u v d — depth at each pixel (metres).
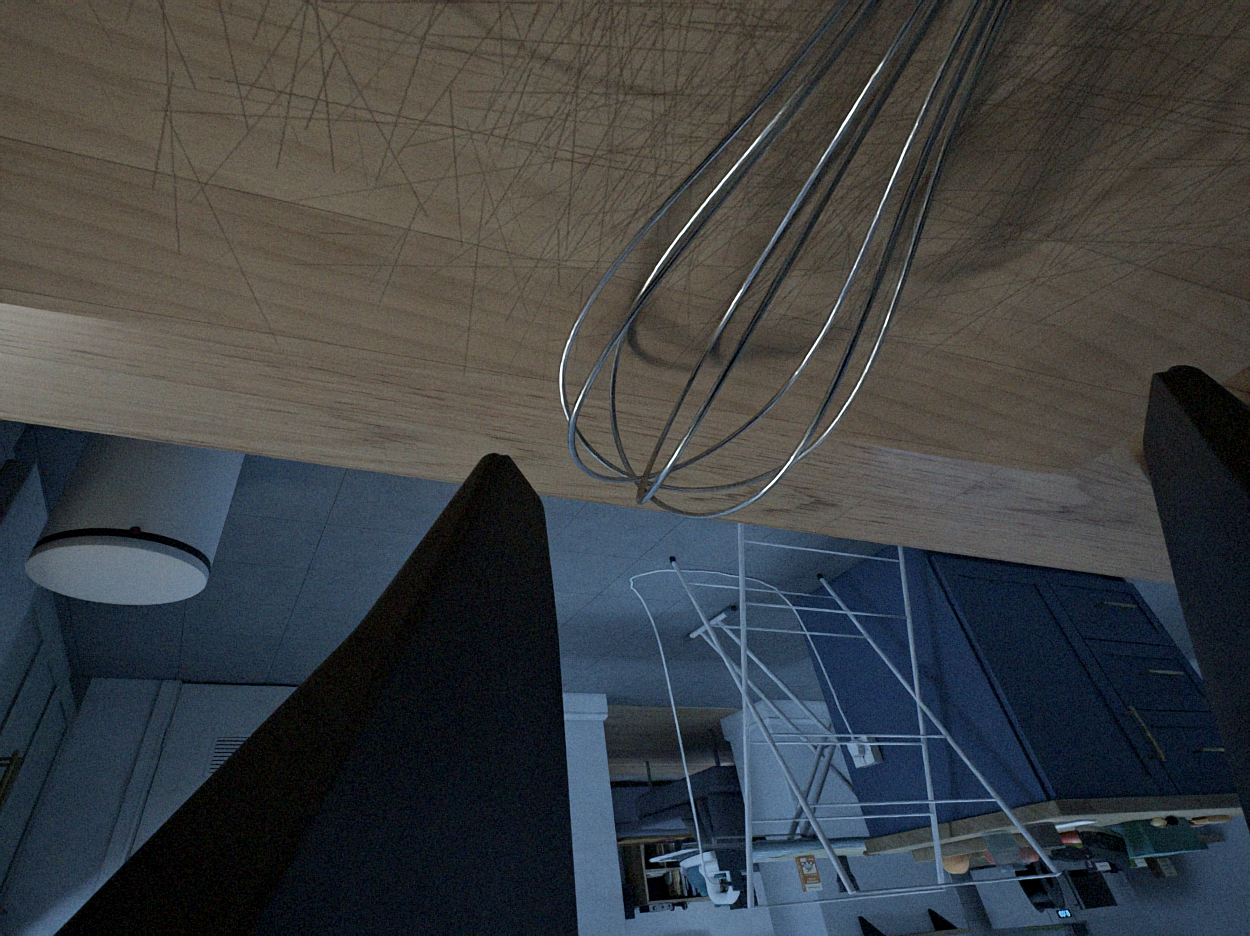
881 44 0.128
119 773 2.500
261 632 2.460
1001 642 2.032
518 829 0.078
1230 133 0.150
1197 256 0.179
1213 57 0.136
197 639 2.460
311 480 1.732
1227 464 0.054
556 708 0.088
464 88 0.128
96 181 0.136
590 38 0.123
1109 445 0.251
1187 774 1.954
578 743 3.220
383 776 0.061
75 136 0.129
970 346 0.200
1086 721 1.942
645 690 3.440
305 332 0.173
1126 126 0.147
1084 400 0.227
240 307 0.165
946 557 2.314
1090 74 0.137
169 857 0.055
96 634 2.352
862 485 0.300
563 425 0.247
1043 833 1.758
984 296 0.184
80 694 2.599
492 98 0.130
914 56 0.131
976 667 1.955
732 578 2.438
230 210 0.144
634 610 2.596
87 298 0.159
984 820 1.805
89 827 2.370
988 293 0.183
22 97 0.123
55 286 0.156
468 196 0.146
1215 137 0.151
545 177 0.144
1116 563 0.397
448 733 0.070
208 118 0.128
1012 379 0.214
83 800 2.412
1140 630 2.353
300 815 0.055
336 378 0.217
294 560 2.057
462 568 0.075
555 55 0.125
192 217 0.145
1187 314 0.197
